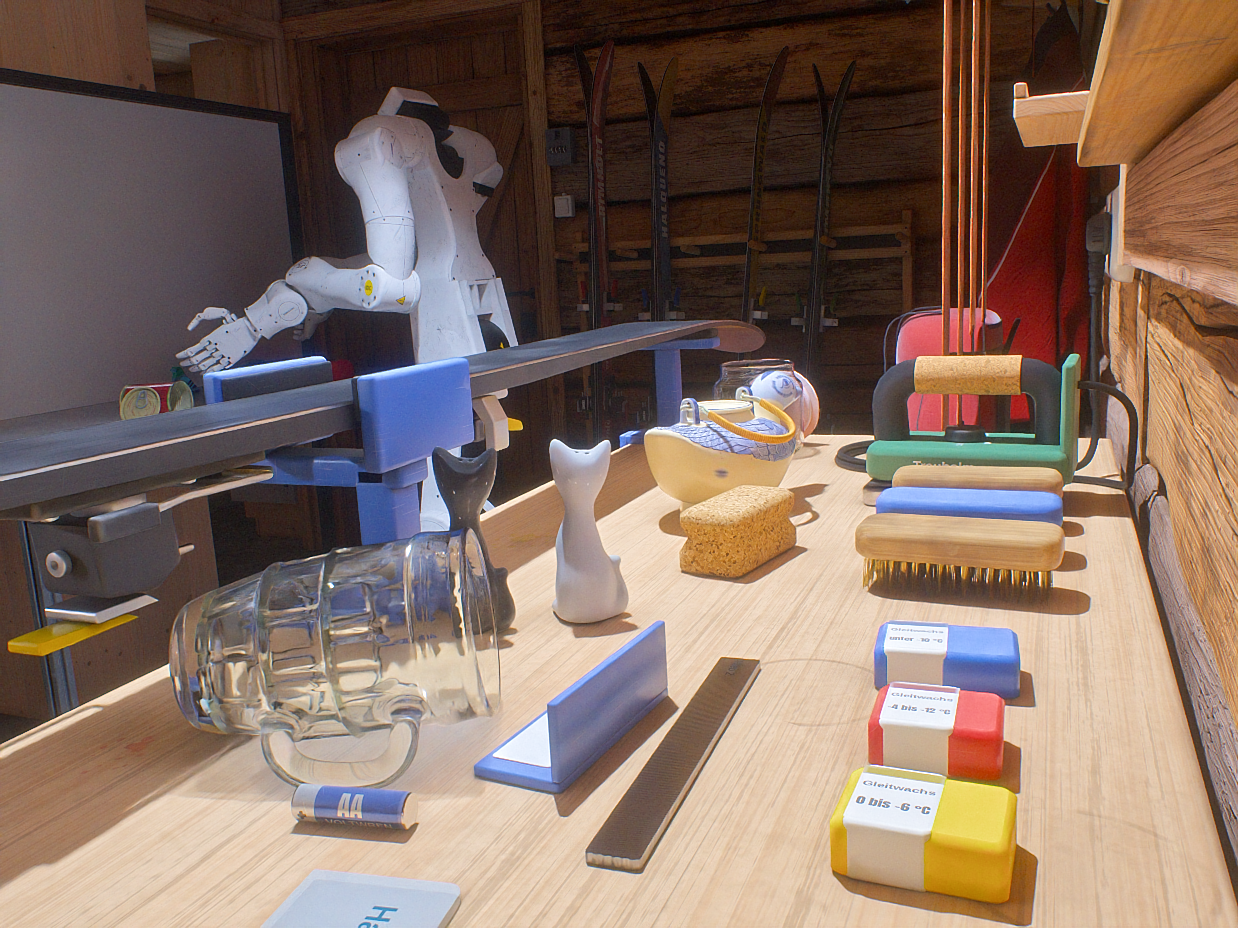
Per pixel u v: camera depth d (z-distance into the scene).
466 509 0.629
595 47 3.646
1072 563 0.719
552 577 0.750
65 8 2.646
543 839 0.408
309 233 4.115
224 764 0.485
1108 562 0.717
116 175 2.724
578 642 0.618
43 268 2.540
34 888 0.392
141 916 0.371
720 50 3.402
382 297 1.972
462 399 0.695
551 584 0.734
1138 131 0.551
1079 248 2.045
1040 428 0.869
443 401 0.674
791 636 0.610
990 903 0.354
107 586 0.490
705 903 0.362
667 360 1.260
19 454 0.466
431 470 2.323
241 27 3.780
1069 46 2.030
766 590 0.696
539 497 1.012
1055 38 2.042
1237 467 0.422
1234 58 0.333
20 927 0.369
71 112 2.598
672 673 0.564
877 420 0.926
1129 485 0.898
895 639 0.534
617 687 0.484
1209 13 0.262
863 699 0.519
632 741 0.487
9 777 0.484
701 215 3.536
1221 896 0.351
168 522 0.522
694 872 0.380
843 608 0.653
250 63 4.005
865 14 3.254
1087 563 0.717
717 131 3.455
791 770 0.452
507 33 3.831
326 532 3.483
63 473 0.437
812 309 3.234
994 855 0.348
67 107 2.587
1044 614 0.624
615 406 3.535
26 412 2.509
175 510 3.019
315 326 2.847
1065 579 0.686
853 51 3.252
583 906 0.364
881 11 3.247
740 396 0.925
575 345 0.966
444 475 0.624
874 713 0.455
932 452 0.878
